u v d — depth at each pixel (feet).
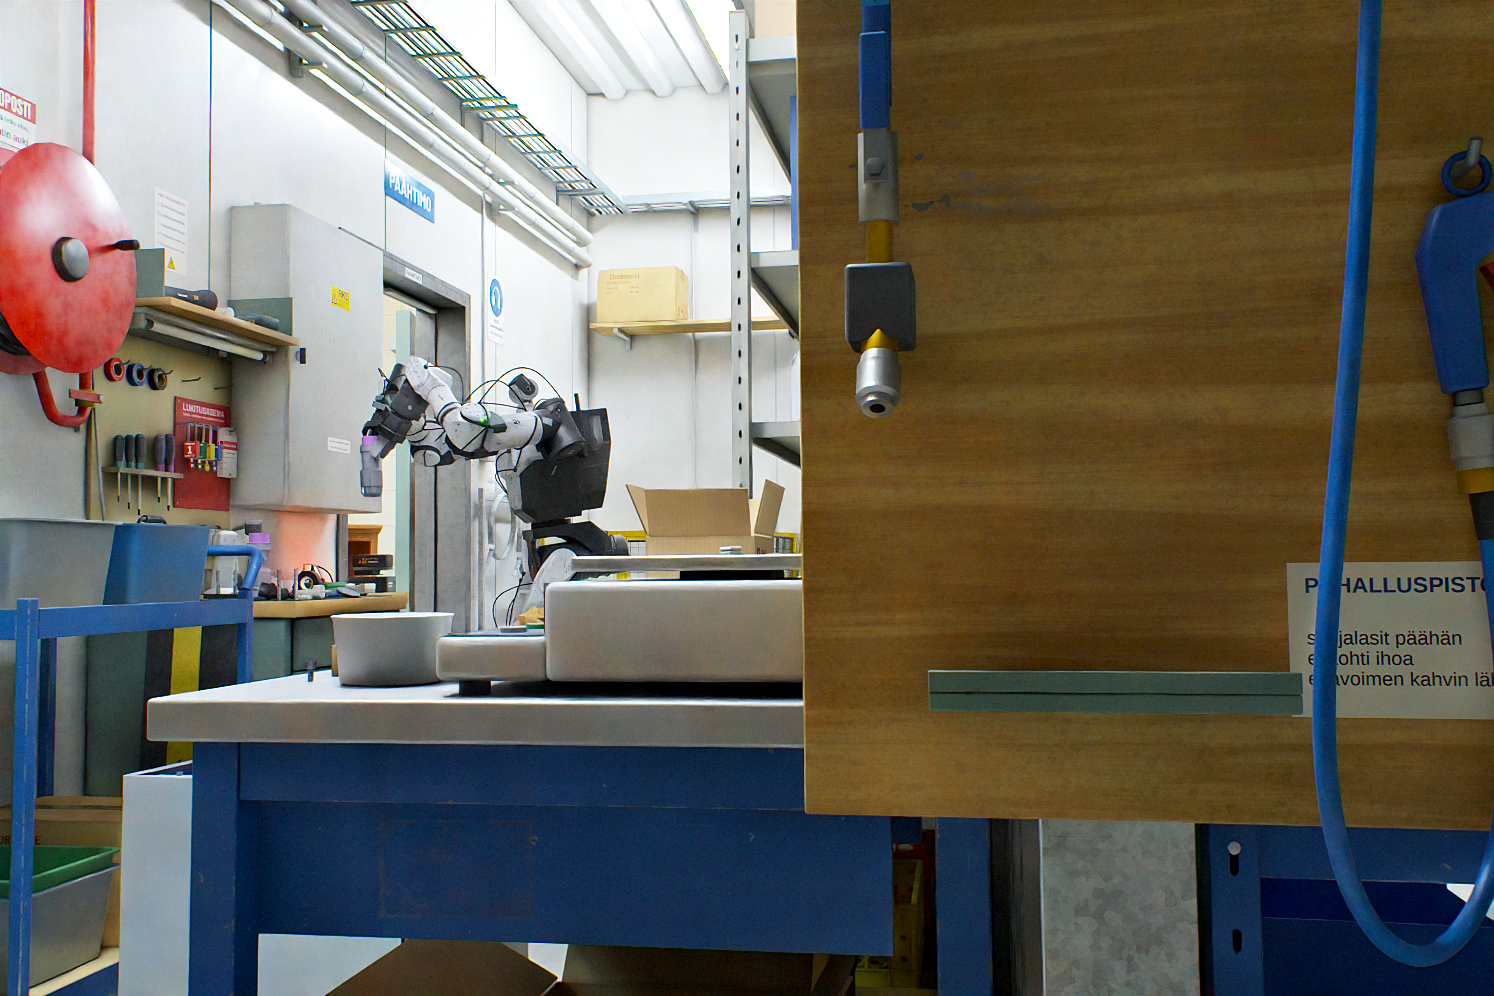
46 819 9.042
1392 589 2.926
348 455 14.237
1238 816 2.956
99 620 8.308
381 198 16.565
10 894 7.638
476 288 19.592
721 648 3.464
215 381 12.837
